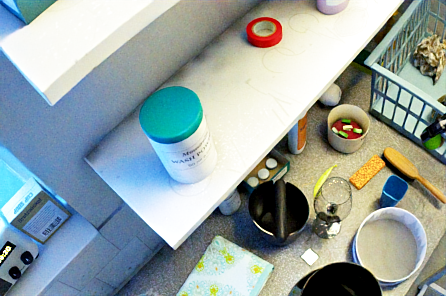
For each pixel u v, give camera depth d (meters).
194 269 0.989
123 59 0.615
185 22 0.672
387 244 0.959
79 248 0.776
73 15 0.294
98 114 0.643
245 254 0.987
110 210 0.822
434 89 1.176
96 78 0.595
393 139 1.119
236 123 0.649
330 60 0.685
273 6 0.783
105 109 0.649
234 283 0.953
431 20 1.280
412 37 1.179
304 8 0.766
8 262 0.689
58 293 0.825
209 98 0.685
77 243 0.782
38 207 0.721
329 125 1.151
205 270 0.982
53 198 0.754
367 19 0.726
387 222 0.996
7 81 0.470
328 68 0.676
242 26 0.765
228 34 0.760
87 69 0.275
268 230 1.045
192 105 0.512
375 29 0.709
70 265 0.774
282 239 0.911
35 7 0.299
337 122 1.150
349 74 1.268
